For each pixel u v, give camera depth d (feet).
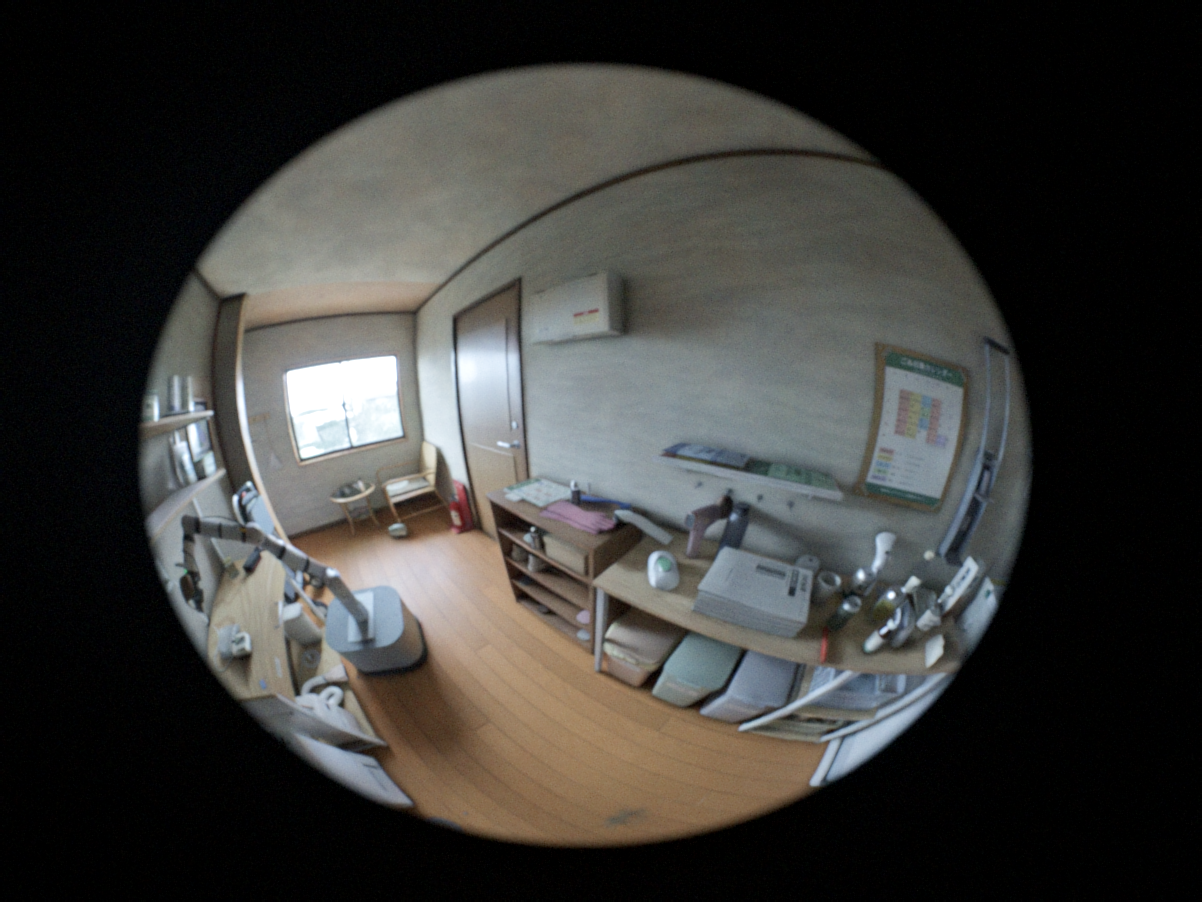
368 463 7.172
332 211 1.006
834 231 0.851
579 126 0.752
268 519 2.567
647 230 2.022
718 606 1.549
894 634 0.660
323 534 5.687
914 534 1.066
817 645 1.014
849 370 1.378
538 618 4.110
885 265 0.679
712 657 2.049
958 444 0.643
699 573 2.155
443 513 7.984
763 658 1.829
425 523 7.263
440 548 6.085
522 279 3.434
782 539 2.120
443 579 4.932
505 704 2.217
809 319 1.468
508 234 3.262
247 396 3.239
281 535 3.151
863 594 1.170
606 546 2.637
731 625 1.481
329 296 3.603
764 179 0.909
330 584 2.132
